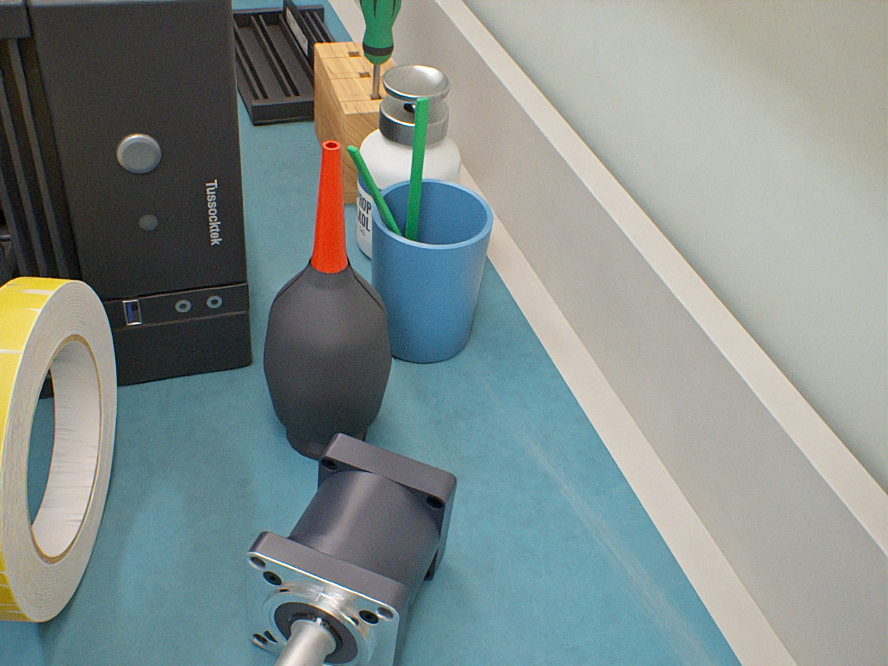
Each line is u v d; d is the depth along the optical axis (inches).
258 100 24.69
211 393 17.60
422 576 13.64
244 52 27.29
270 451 16.68
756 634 14.86
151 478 16.01
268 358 15.34
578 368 19.11
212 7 13.35
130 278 15.95
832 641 13.61
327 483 14.01
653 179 17.75
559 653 14.23
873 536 12.51
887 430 13.16
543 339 19.68
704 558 15.87
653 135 17.51
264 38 27.70
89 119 13.88
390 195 17.93
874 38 12.27
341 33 29.58
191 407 17.29
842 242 13.39
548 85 21.19
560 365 19.13
